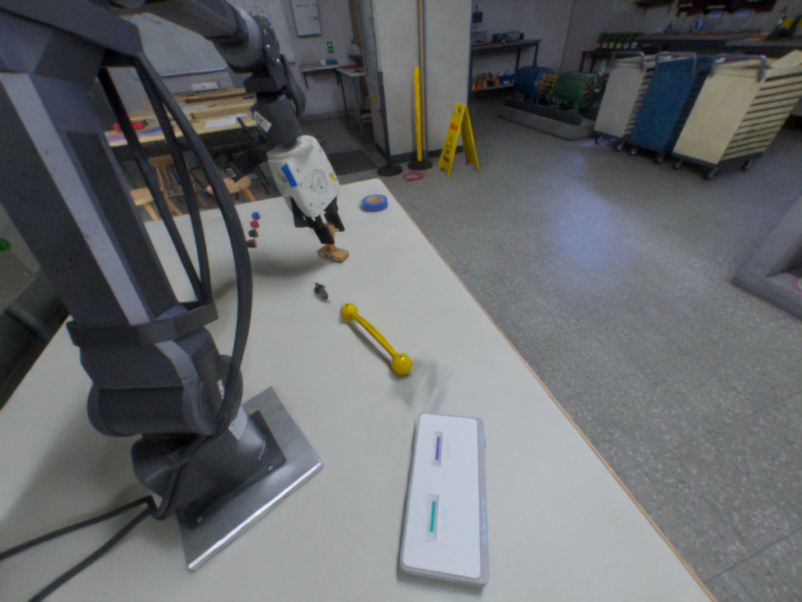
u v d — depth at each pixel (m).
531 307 1.719
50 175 0.161
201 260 0.232
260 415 0.368
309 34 4.963
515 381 0.398
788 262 1.593
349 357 0.447
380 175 3.429
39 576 0.283
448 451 0.319
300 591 0.262
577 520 0.285
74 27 0.155
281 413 0.373
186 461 0.244
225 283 0.606
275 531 0.296
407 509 0.285
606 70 5.740
